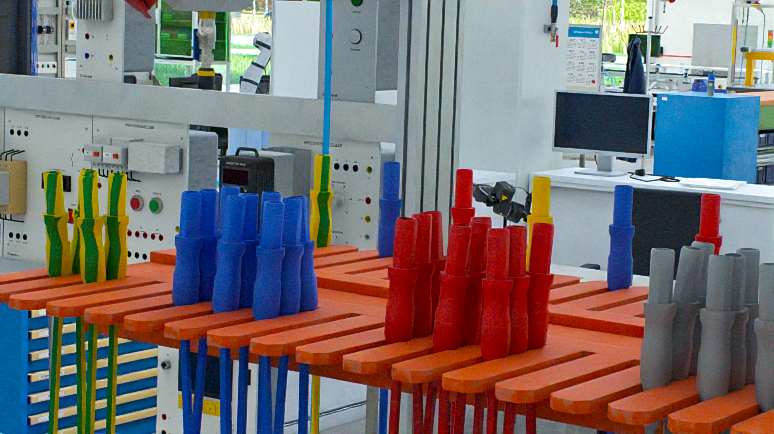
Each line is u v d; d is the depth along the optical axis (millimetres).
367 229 2888
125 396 6535
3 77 3344
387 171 817
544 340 619
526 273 616
